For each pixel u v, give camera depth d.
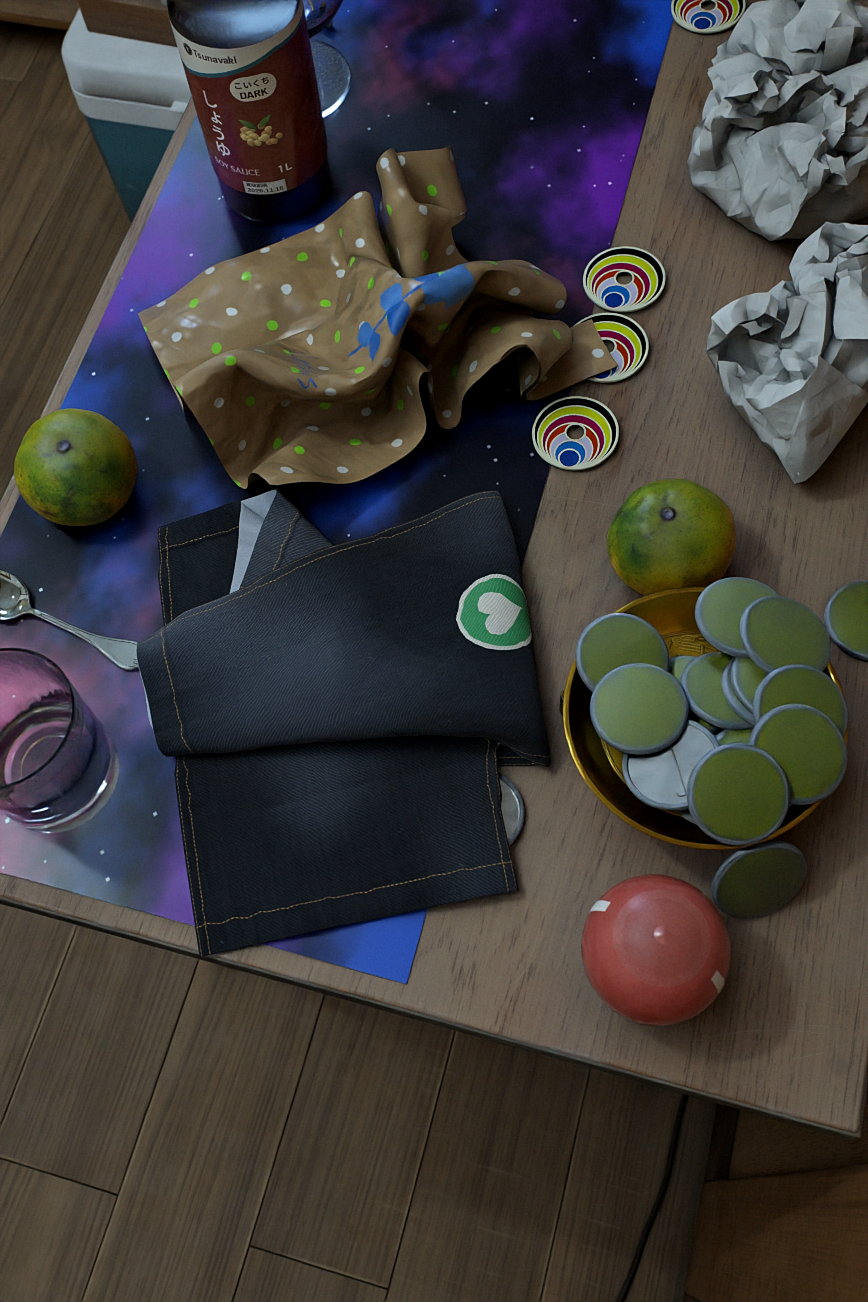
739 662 0.726
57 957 1.504
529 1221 1.355
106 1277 1.358
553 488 0.848
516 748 0.756
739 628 0.732
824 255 0.816
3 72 2.128
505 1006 0.711
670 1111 1.391
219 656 0.792
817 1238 0.802
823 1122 0.676
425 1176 1.380
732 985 0.708
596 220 0.939
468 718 0.741
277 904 0.738
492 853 0.737
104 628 0.824
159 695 0.788
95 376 0.909
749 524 0.827
